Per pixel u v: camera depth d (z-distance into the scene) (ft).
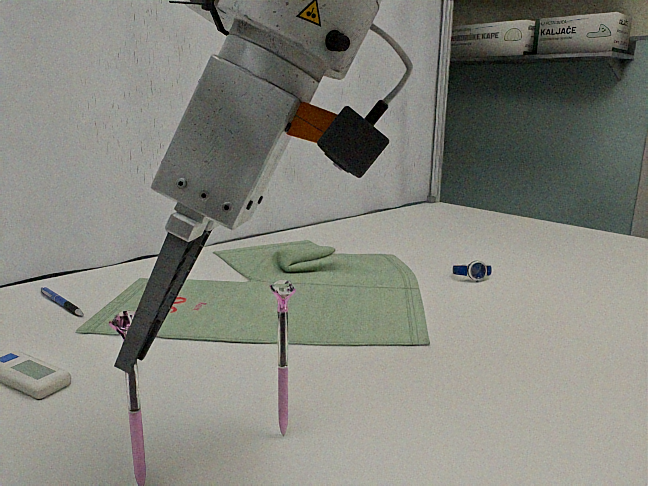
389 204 4.704
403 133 4.667
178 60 3.080
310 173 3.980
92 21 2.735
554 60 5.244
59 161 2.755
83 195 2.853
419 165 4.923
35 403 1.662
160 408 1.648
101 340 2.096
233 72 0.997
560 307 2.508
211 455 1.437
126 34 2.864
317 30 0.962
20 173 2.666
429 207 4.771
